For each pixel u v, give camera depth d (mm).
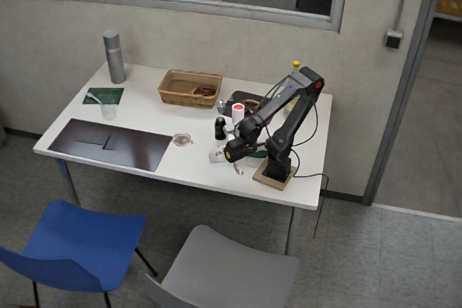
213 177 1675
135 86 2109
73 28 2200
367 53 1904
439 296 2081
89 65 2345
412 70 1886
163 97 1977
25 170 2681
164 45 2143
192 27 2037
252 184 1652
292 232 1793
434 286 2125
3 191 2544
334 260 2251
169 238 2338
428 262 2235
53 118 2712
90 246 1757
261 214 2472
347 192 2512
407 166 2775
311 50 1967
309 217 2461
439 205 2531
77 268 1353
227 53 2088
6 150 2814
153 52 2187
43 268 1361
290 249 1877
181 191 2588
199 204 2518
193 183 1658
